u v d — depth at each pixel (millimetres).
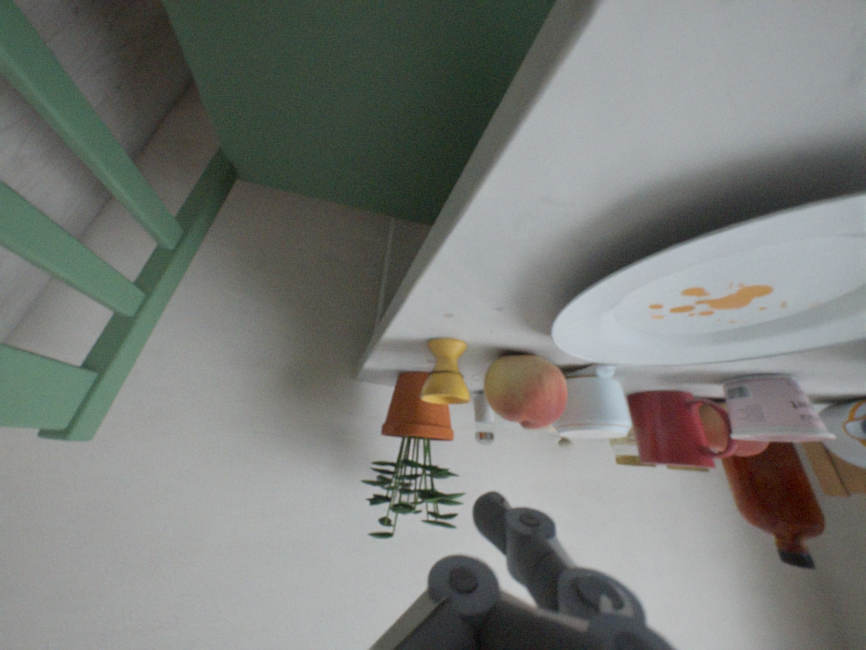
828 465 649
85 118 245
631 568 567
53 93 220
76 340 419
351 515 449
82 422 294
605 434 328
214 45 323
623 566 563
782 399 300
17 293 393
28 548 335
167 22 548
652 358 253
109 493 373
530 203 133
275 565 399
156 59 541
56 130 236
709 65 83
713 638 569
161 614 349
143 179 313
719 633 577
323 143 418
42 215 229
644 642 55
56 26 373
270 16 297
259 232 573
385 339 311
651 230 142
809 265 147
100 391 307
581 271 176
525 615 61
